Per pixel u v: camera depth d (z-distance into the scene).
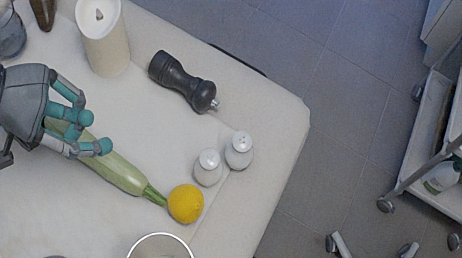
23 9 0.859
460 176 1.345
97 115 0.790
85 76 0.815
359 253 1.443
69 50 0.832
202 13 1.727
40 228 0.706
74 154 0.548
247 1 1.766
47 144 0.530
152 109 0.804
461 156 1.077
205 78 0.837
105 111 0.794
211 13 1.730
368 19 1.794
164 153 0.776
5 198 0.717
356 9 1.806
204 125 0.802
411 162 1.403
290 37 1.722
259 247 1.425
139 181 0.717
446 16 1.483
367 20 1.791
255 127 0.812
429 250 1.462
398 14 1.822
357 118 1.623
